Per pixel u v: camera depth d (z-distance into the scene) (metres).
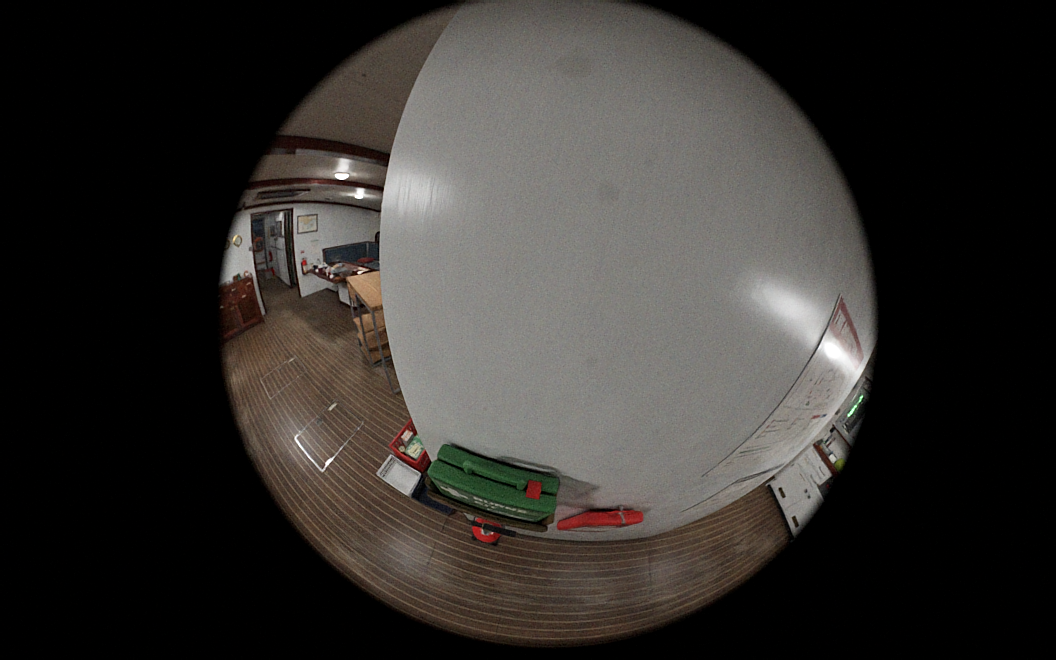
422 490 0.859
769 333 0.118
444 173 0.106
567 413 0.181
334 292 2.635
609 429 0.186
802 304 0.097
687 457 0.207
